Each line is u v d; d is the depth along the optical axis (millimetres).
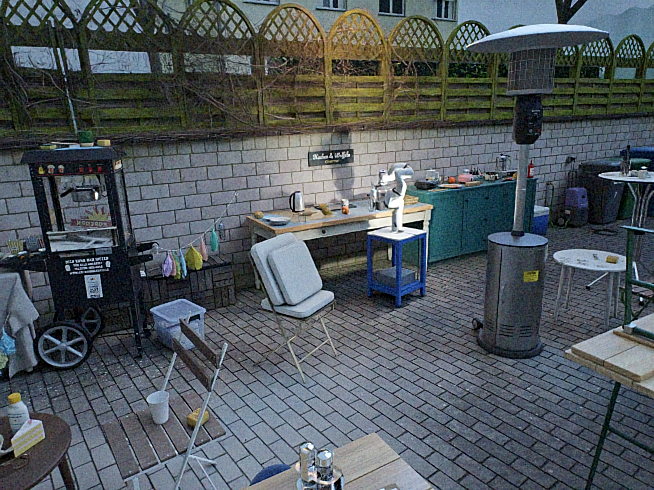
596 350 1729
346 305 4213
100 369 3261
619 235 6212
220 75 4237
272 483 1186
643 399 2715
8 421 1873
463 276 4858
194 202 4296
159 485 2196
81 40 3666
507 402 2726
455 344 3431
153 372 3194
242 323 3916
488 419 2581
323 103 4827
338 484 1174
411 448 2377
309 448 1113
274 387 2961
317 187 4905
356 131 4997
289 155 4667
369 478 1191
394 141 5271
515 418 2582
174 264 3690
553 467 2221
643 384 1556
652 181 3732
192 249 3898
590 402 2702
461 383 2933
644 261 5132
